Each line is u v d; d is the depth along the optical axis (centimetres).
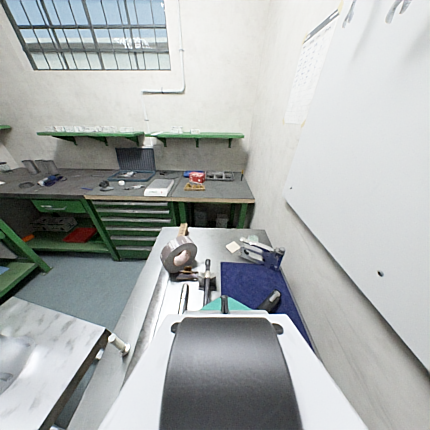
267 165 95.1
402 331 24.3
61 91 129.7
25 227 178.0
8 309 55.9
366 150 30.8
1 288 122.5
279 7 82.7
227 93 126.5
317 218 44.7
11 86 128.9
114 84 125.7
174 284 54.1
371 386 31.3
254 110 129.9
